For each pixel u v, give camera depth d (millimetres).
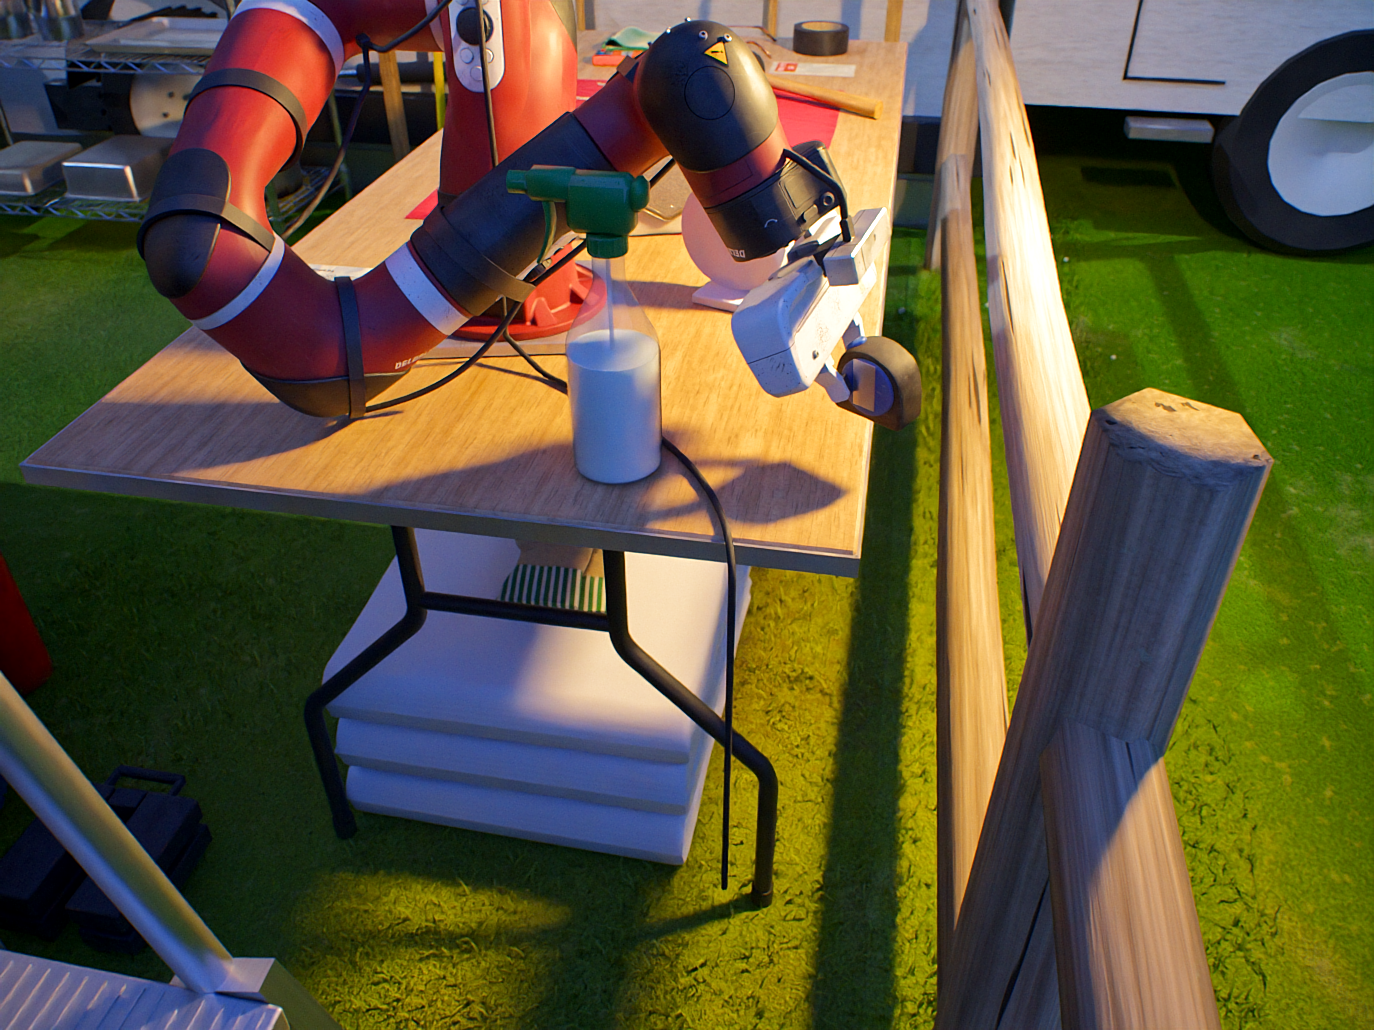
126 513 2212
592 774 1428
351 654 1448
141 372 1120
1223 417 622
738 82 799
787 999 1356
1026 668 746
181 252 853
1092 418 624
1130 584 618
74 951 1410
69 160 3169
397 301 951
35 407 2578
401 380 1102
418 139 3553
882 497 2254
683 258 1357
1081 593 644
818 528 893
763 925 1442
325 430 1023
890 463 2360
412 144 3567
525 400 1068
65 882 1431
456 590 1555
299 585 2028
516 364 1129
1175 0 2944
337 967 1392
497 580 1572
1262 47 2968
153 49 2878
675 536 890
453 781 1524
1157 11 2967
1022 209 1415
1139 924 570
